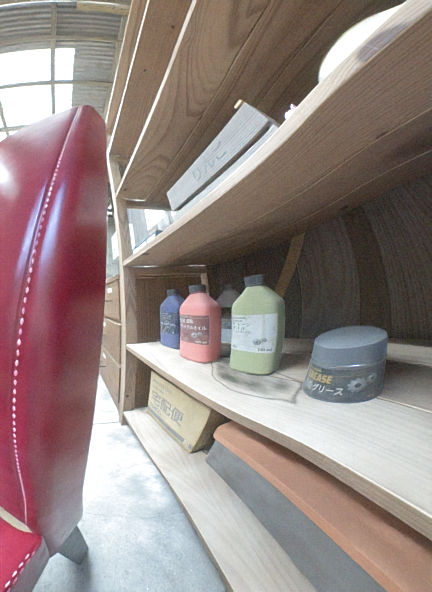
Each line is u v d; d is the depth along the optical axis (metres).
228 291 0.506
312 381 0.063
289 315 0.337
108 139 0.968
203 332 0.356
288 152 0.096
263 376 0.177
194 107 0.301
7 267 0.092
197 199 0.375
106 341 0.975
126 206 0.822
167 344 0.527
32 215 0.104
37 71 0.919
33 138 0.167
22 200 0.114
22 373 0.065
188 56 0.126
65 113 0.182
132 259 0.608
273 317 0.211
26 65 0.811
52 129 0.162
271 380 0.150
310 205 0.177
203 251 0.504
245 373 0.218
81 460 0.056
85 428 0.072
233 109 0.261
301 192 0.155
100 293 0.112
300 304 0.305
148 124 0.395
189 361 0.364
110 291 0.938
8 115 1.465
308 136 0.057
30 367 0.066
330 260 0.214
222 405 0.142
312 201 0.163
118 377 0.674
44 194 0.111
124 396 0.549
